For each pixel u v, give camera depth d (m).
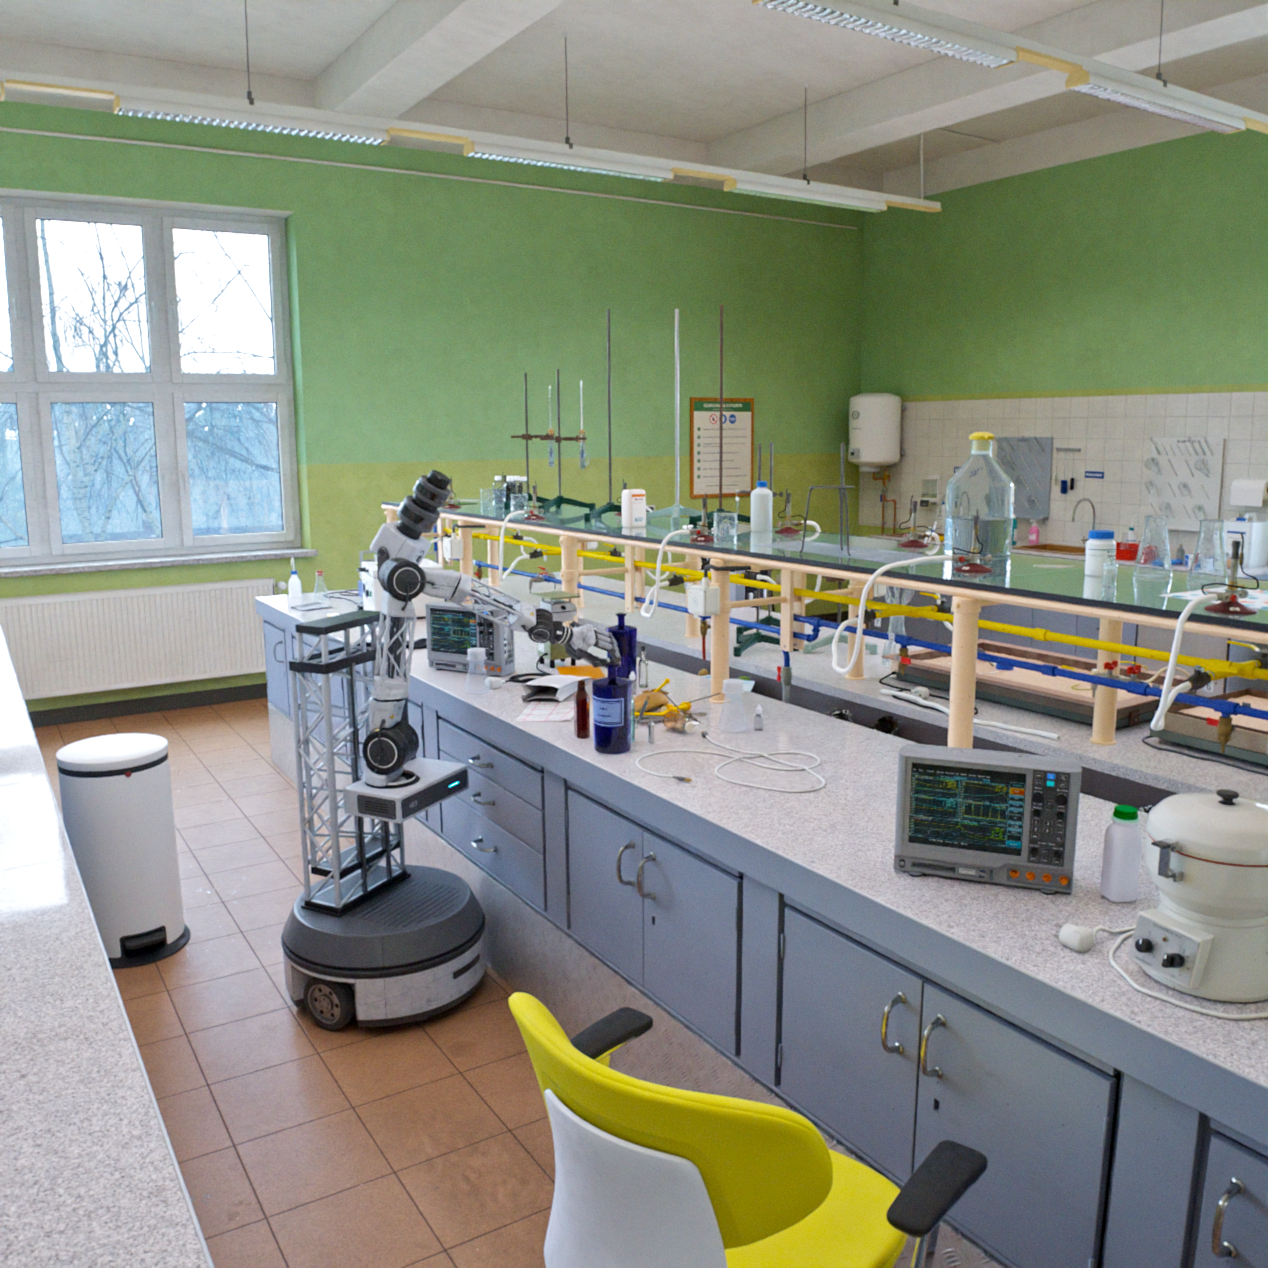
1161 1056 1.472
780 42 6.036
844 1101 2.090
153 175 6.403
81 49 5.914
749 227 8.756
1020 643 7.690
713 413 8.801
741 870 2.262
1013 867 1.957
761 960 2.275
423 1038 3.102
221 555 6.933
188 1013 3.232
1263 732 2.632
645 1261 1.368
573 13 5.594
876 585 3.617
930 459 9.027
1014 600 2.388
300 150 6.833
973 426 8.616
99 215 6.452
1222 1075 1.398
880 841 2.205
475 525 4.859
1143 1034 1.494
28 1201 1.155
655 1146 1.329
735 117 7.508
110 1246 1.091
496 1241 2.300
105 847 3.476
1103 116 7.382
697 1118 1.273
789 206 8.940
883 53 6.209
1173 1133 1.493
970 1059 1.805
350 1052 3.029
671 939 2.567
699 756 2.802
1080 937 1.708
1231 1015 1.504
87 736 6.279
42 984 1.633
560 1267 1.471
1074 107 7.218
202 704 6.989
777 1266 1.505
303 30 5.760
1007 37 4.250
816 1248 1.544
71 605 6.389
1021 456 8.114
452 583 3.195
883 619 8.811
